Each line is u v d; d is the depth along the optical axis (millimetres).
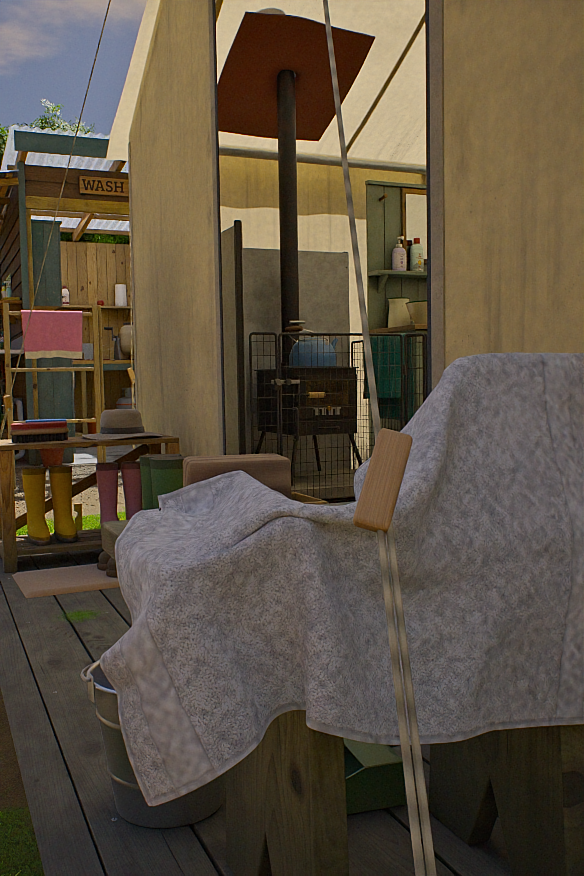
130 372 4020
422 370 3758
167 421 3340
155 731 719
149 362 3548
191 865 1073
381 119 3965
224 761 714
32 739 1478
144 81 3441
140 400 3747
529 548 865
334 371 3424
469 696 823
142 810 1159
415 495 778
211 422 2807
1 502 2752
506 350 1361
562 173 1222
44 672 1805
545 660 880
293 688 768
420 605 825
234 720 722
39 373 6604
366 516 539
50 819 1207
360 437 3963
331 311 3962
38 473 2945
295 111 3646
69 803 1241
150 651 718
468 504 856
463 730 815
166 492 2660
